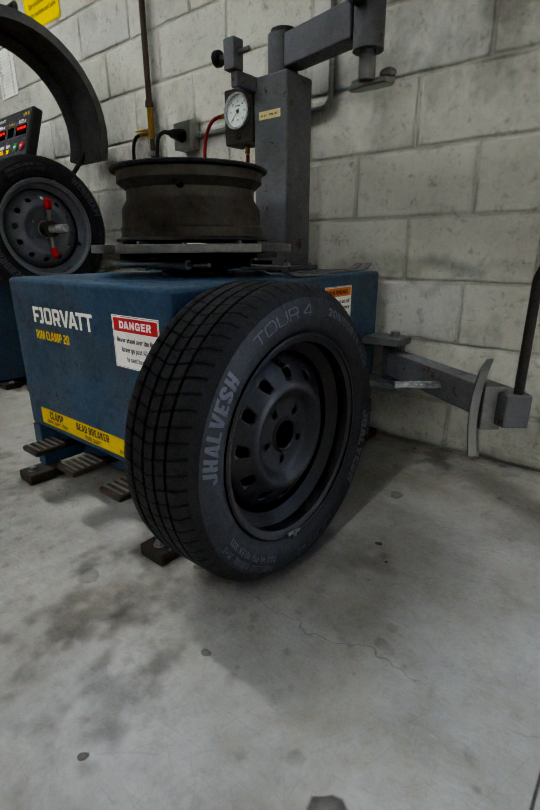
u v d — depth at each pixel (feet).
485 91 4.442
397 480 4.856
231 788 2.097
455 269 5.015
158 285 3.304
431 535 3.926
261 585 3.358
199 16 6.242
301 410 3.447
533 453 4.988
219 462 2.611
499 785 2.101
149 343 3.318
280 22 5.551
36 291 4.177
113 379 3.741
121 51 7.311
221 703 2.489
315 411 3.485
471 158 4.654
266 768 2.177
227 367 2.519
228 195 4.076
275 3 5.531
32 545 3.832
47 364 4.402
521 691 2.544
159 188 3.951
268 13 5.618
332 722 2.385
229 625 3.004
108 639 2.903
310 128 5.269
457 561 3.599
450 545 3.793
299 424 3.465
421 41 4.671
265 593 3.280
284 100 4.910
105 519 4.193
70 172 7.396
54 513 4.295
